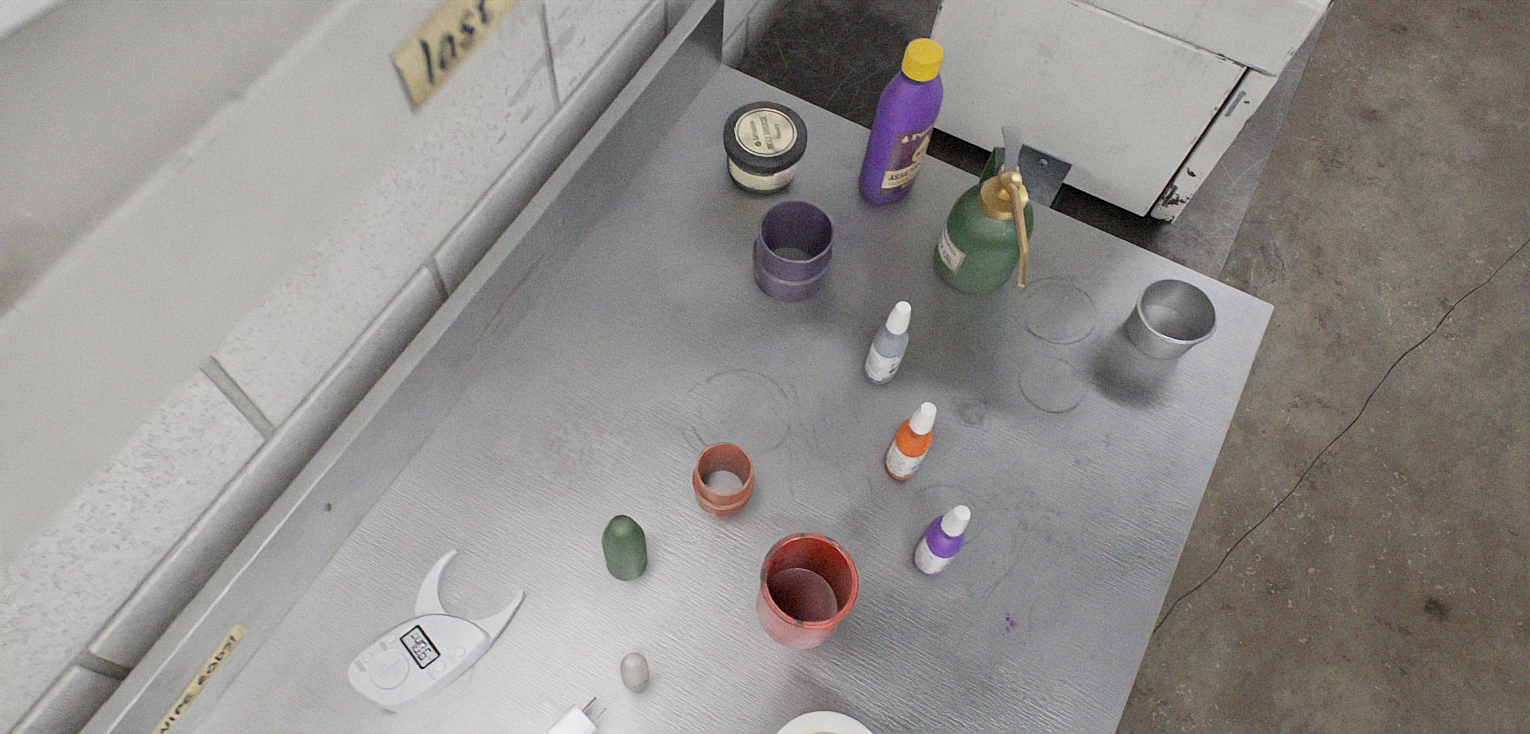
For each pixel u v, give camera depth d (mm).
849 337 1009
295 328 767
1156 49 993
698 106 1144
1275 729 1696
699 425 959
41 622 674
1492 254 2161
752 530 912
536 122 947
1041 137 1153
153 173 226
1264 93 975
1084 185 1177
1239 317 1033
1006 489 938
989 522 922
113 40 260
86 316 225
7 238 231
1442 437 1958
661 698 842
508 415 958
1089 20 1005
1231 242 1174
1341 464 1925
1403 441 1951
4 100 250
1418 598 1808
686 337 1003
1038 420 972
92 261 220
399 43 276
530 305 1008
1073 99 1089
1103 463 953
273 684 839
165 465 710
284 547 808
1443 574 1830
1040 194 1196
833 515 921
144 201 225
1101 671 864
